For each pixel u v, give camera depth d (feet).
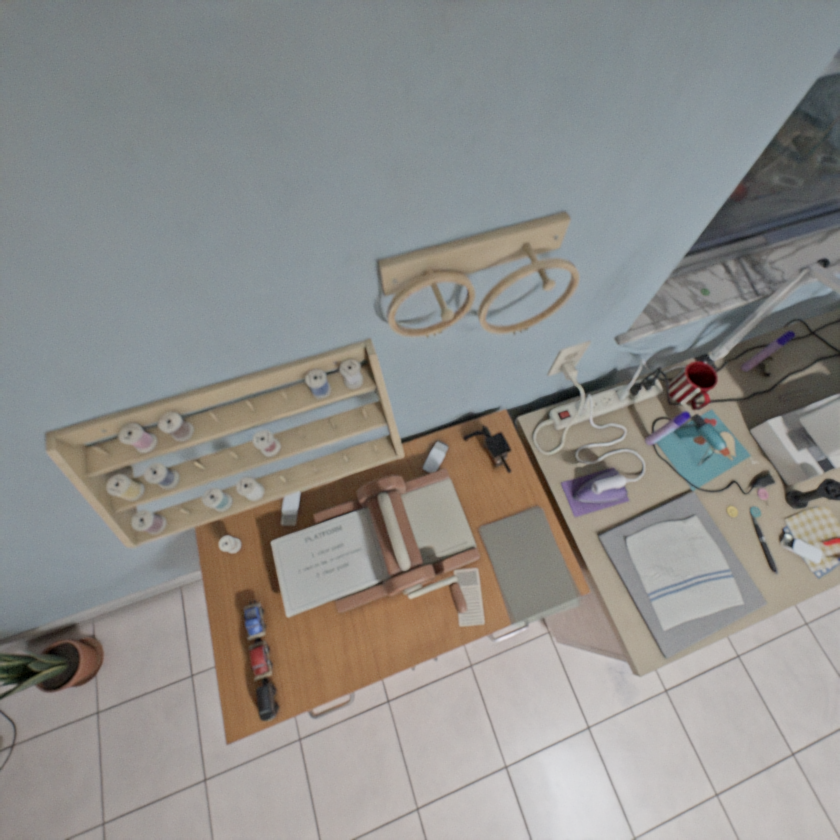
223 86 1.117
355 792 4.839
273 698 2.952
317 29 1.081
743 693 5.309
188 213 1.378
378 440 2.703
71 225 1.286
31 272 1.368
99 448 2.162
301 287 1.827
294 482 2.585
